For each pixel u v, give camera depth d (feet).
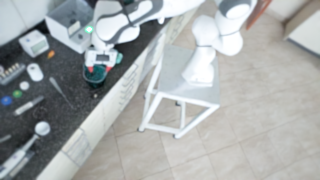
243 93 7.683
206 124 6.582
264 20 10.777
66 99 2.930
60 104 2.881
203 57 3.236
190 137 6.204
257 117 7.264
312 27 9.156
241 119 7.039
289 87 8.542
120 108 5.350
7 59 3.018
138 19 1.903
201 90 3.768
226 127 6.717
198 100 3.636
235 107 7.242
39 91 2.896
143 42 3.896
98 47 2.500
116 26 1.969
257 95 7.816
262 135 6.918
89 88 3.121
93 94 3.087
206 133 6.415
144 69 6.125
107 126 5.097
